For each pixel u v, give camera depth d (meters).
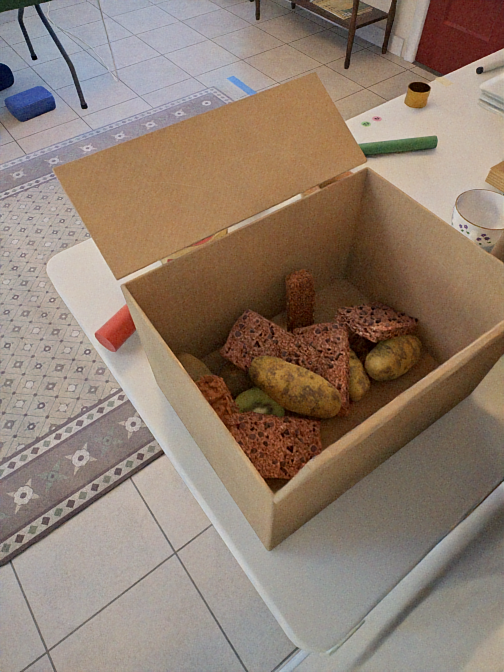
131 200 0.415
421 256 0.496
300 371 0.462
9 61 2.595
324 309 0.609
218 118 0.455
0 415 1.326
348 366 0.497
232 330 0.507
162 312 0.459
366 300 0.618
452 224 0.663
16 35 2.788
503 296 0.432
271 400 0.484
